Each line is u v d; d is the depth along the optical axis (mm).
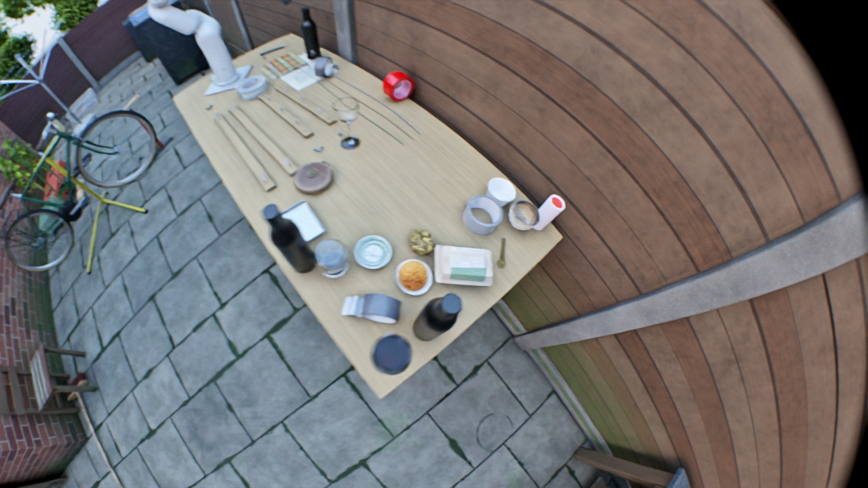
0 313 926
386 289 727
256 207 786
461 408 1454
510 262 744
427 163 817
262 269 1632
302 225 765
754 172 168
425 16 560
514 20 399
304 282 732
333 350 1527
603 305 802
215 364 1506
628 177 470
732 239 284
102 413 1408
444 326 504
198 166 1839
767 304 233
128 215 1762
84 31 1350
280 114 863
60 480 1144
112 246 1701
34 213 1025
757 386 291
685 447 636
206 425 1425
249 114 889
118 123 2107
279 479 1365
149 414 1426
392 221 770
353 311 685
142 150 1936
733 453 388
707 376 475
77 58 1633
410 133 848
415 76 811
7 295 1046
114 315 1572
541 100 532
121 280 1632
